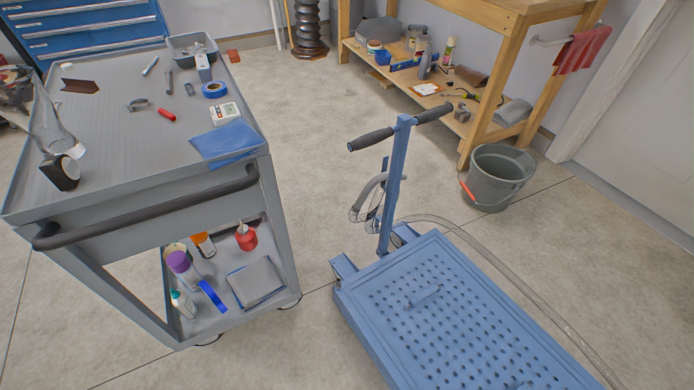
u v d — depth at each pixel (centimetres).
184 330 108.2
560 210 163.9
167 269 124.5
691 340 118.9
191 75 86.3
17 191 55.9
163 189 62.9
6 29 223.3
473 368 97.1
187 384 110.5
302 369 113.4
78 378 112.2
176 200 53.5
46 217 53.4
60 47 213.0
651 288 133.5
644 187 161.0
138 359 116.3
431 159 193.1
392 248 148.7
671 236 151.4
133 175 58.5
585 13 141.4
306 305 129.9
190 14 271.4
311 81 264.3
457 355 99.7
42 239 48.3
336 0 279.5
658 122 147.2
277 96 247.7
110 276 71.8
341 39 269.9
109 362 115.7
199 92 79.7
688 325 122.8
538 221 159.0
